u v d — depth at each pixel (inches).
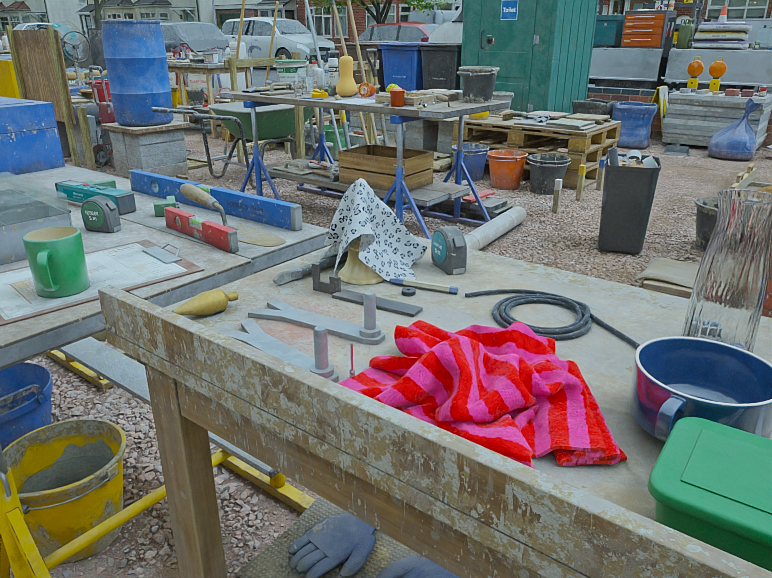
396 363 27.76
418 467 21.20
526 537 19.13
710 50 325.77
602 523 17.23
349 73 150.68
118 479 59.34
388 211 40.04
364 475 23.18
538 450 23.19
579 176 179.60
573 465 22.74
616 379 28.44
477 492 19.84
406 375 24.84
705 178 209.86
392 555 43.67
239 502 65.88
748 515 16.99
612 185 133.15
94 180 68.28
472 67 143.82
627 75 352.21
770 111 255.53
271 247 47.20
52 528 55.77
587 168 196.28
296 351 30.28
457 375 24.60
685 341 26.20
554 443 22.79
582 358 30.26
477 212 160.96
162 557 59.25
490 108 137.71
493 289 38.31
